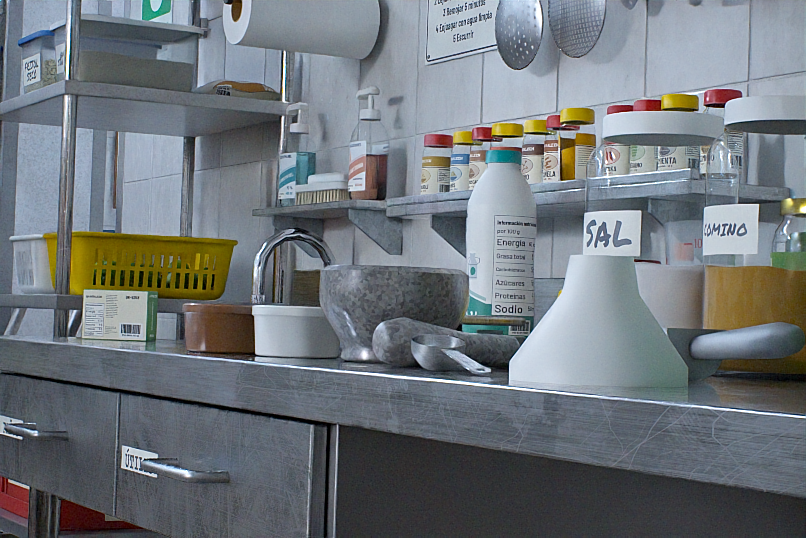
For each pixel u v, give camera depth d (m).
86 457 1.769
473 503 1.349
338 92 2.913
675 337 1.259
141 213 3.763
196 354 1.522
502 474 1.362
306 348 1.514
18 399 2.001
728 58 1.996
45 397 1.906
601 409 0.938
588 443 0.948
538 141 2.350
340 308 1.430
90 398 1.766
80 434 1.790
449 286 1.430
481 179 2.034
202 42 3.483
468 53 2.520
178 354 1.514
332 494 1.295
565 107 2.294
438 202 2.301
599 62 2.228
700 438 0.862
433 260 2.595
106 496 1.708
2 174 4.791
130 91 2.881
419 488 1.326
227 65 3.359
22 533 2.926
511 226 2.004
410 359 1.350
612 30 2.205
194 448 1.505
